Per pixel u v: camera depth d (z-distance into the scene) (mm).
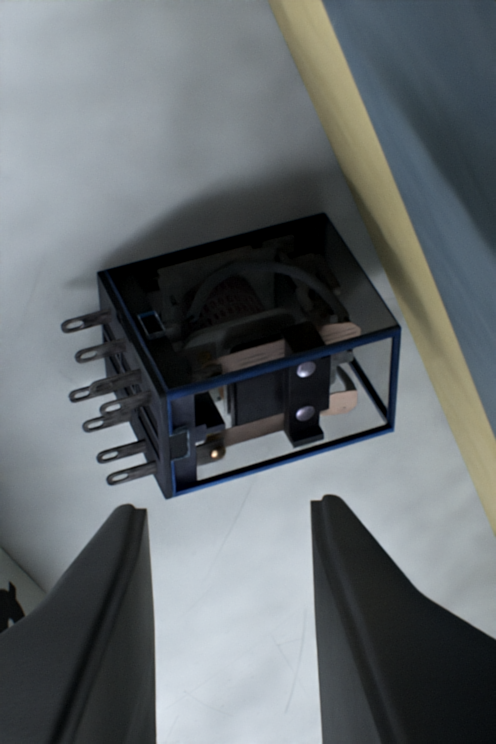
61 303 262
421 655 124
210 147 252
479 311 206
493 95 137
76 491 290
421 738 110
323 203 268
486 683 118
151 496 298
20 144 240
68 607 137
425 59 155
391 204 230
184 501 302
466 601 356
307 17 211
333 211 270
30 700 119
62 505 291
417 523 331
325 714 151
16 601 292
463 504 333
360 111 211
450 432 317
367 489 319
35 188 246
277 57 246
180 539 308
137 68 238
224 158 255
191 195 257
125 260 261
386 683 119
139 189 253
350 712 130
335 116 236
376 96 193
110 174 249
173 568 313
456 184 175
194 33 238
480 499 331
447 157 172
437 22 142
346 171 258
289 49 244
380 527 328
